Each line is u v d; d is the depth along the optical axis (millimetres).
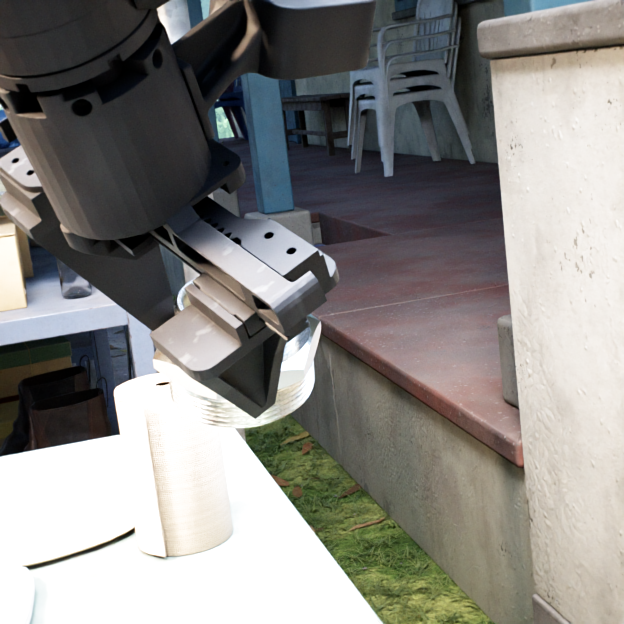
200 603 641
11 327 1462
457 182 5895
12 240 1518
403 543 2618
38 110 358
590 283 1572
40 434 1654
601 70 1451
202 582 668
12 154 452
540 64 1609
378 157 8113
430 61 6677
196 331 383
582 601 1764
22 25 330
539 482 1847
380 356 2574
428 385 2296
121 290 475
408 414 2500
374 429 2780
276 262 376
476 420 2058
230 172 395
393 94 6798
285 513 758
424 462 2447
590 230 1547
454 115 6752
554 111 1591
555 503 1801
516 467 1964
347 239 4967
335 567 667
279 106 4008
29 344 2172
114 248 409
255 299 365
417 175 6504
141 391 707
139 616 634
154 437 694
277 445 3428
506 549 2071
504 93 1737
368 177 6736
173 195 384
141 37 350
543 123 1629
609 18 1376
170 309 493
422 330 2758
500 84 1745
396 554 2564
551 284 1688
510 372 2053
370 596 2348
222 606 634
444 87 6723
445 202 5141
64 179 373
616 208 1471
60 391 1804
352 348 2775
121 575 692
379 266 3708
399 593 2374
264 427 3607
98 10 334
